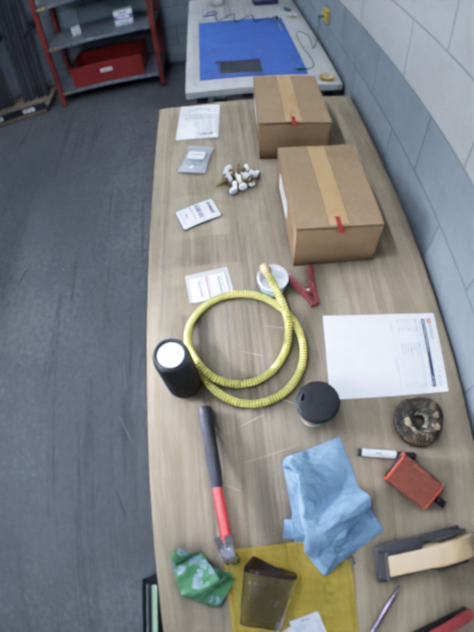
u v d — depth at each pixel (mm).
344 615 703
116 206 2409
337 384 956
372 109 1312
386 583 732
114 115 2889
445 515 791
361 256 1097
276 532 807
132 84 3109
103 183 2516
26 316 2081
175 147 1365
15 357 1969
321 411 827
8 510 1596
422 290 1063
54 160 2684
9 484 1657
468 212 834
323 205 1013
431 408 879
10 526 1558
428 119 928
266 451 892
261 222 1186
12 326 2057
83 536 1555
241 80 1567
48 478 1678
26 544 1522
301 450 890
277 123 1185
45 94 3136
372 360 979
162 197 1252
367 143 1346
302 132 1216
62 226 2365
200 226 1189
